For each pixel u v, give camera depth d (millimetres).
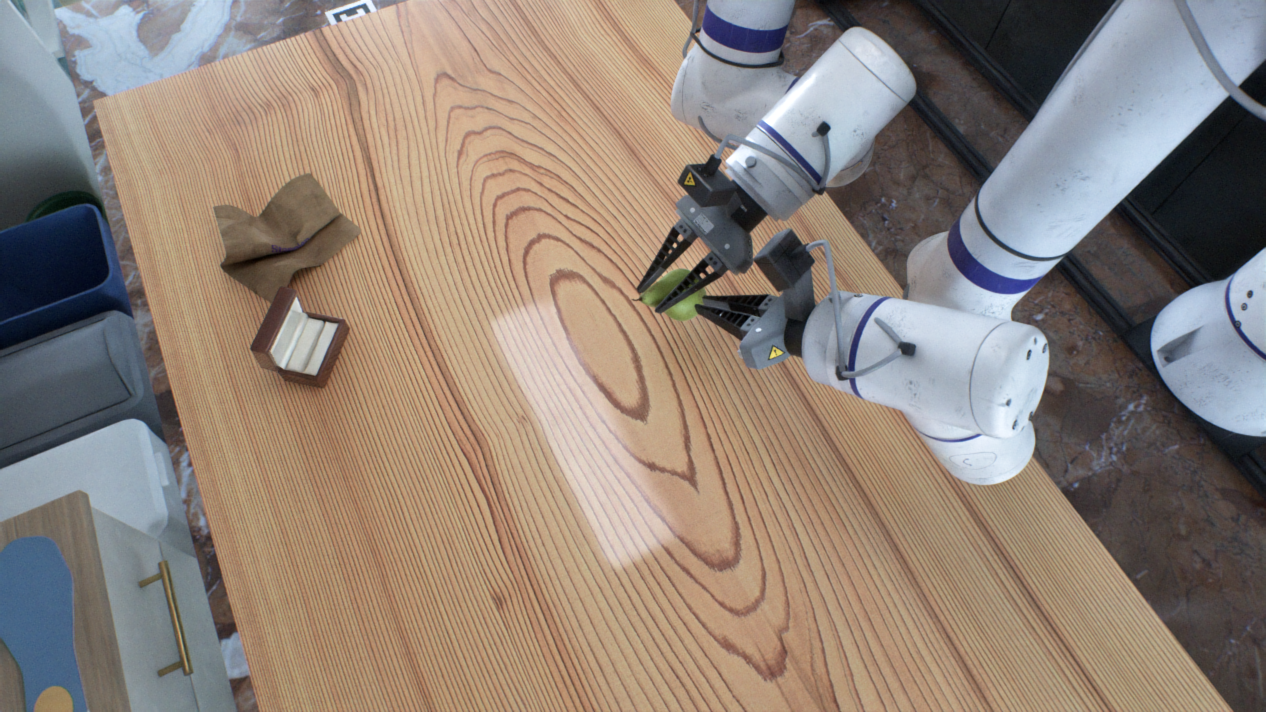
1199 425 964
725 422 962
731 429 958
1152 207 1911
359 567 879
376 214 1102
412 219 1098
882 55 782
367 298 1039
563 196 1119
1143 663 839
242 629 847
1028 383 654
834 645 845
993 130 1186
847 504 916
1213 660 844
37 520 939
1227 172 1712
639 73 1231
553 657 837
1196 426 968
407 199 1114
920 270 853
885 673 833
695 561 885
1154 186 1884
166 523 1339
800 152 812
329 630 848
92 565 916
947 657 840
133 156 1146
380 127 1175
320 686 822
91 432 1495
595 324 1024
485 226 1094
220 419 959
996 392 630
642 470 933
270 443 945
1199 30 491
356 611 857
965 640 848
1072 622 858
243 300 1036
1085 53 594
